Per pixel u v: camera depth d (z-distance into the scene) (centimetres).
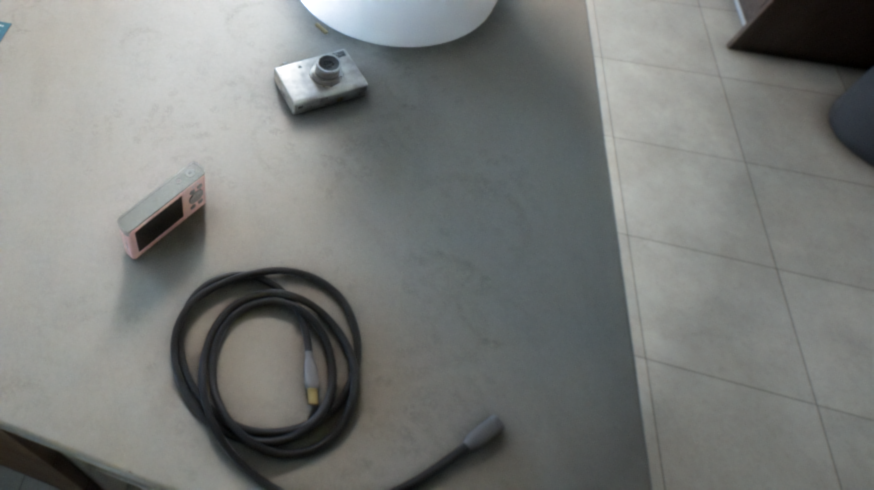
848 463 119.8
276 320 56.5
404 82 72.6
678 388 130.2
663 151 165.6
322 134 68.9
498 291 56.5
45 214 65.4
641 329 138.1
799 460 120.7
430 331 54.8
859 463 119.6
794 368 130.8
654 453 123.4
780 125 167.6
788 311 137.9
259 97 72.9
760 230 149.9
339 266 59.2
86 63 78.7
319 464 49.1
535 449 48.5
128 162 68.7
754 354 133.1
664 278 144.7
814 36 174.1
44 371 55.3
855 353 131.6
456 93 70.9
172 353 54.5
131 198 65.7
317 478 48.5
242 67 76.1
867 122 155.3
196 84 75.0
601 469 47.4
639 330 138.0
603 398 50.4
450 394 51.5
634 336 137.3
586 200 61.4
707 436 124.4
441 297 56.5
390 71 73.8
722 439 123.9
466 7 71.3
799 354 132.3
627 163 164.2
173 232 62.8
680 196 157.1
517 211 61.2
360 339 54.2
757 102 172.8
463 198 62.6
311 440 50.2
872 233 147.3
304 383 52.9
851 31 169.7
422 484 47.3
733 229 150.6
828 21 169.7
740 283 142.5
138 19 83.0
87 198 66.2
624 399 50.2
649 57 185.8
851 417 124.4
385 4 71.2
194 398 52.9
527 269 57.5
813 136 164.7
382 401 51.6
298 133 69.2
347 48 76.6
